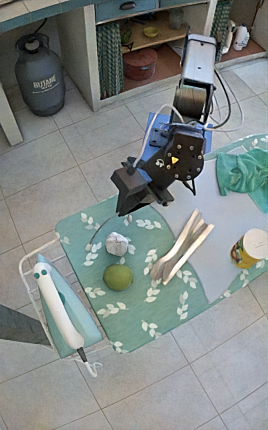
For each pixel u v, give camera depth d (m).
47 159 1.992
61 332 0.606
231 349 1.512
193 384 1.436
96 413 1.369
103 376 1.454
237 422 1.337
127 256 0.800
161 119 1.090
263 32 2.370
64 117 2.144
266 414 1.348
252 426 1.323
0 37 1.879
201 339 1.538
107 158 1.999
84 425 1.338
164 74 2.251
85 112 2.164
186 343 1.530
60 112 2.165
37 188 1.901
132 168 0.496
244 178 0.858
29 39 1.668
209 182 0.895
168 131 0.964
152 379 1.450
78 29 1.638
